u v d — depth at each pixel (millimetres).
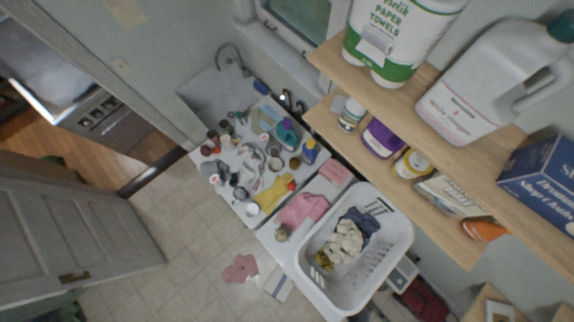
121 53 1247
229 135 1392
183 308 1924
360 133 901
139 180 2294
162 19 1271
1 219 1081
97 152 2399
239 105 1960
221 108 1948
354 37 518
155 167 2343
